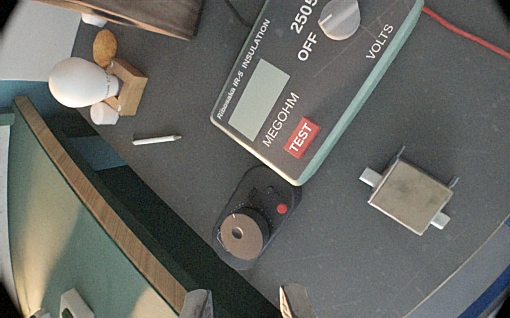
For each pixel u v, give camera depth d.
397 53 0.198
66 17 0.363
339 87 0.179
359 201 0.236
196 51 0.293
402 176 0.191
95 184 0.448
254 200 0.250
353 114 0.190
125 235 0.355
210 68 0.288
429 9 0.186
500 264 0.547
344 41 0.173
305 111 0.192
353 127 0.230
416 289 0.223
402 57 0.204
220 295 0.440
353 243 0.244
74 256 0.403
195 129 0.309
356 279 0.247
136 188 0.557
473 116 0.186
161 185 0.348
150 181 0.357
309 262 0.267
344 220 0.245
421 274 0.219
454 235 0.203
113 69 0.327
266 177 0.241
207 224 0.322
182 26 0.254
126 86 0.319
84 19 0.339
